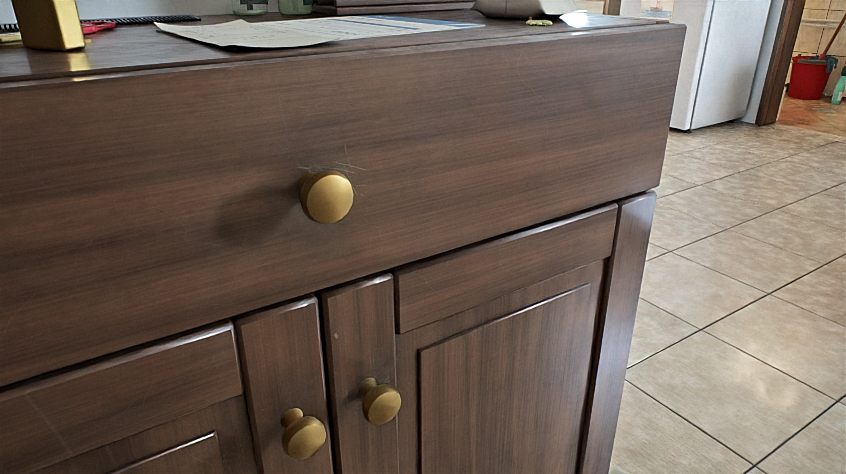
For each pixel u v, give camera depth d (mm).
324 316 391
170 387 344
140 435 351
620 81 468
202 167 310
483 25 465
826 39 4203
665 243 2035
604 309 574
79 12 537
